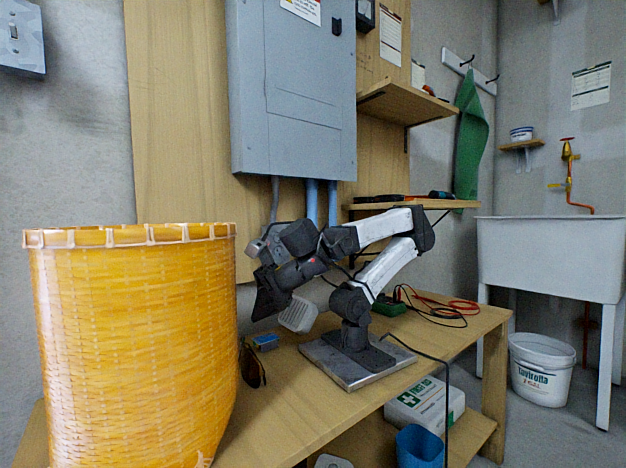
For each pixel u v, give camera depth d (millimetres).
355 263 1062
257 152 664
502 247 1309
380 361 573
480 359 1435
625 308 1419
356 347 612
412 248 684
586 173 1504
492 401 954
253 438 412
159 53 614
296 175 736
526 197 1723
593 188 1486
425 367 593
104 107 573
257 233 782
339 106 817
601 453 992
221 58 698
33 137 512
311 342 686
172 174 641
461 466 779
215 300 371
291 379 558
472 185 1415
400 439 782
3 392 503
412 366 597
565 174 1572
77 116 548
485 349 962
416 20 1235
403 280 1264
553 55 1583
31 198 514
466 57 1541
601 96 1442
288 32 699
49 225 530
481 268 1393
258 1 648
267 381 553
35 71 474
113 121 584
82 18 546
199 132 674
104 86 572
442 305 987
